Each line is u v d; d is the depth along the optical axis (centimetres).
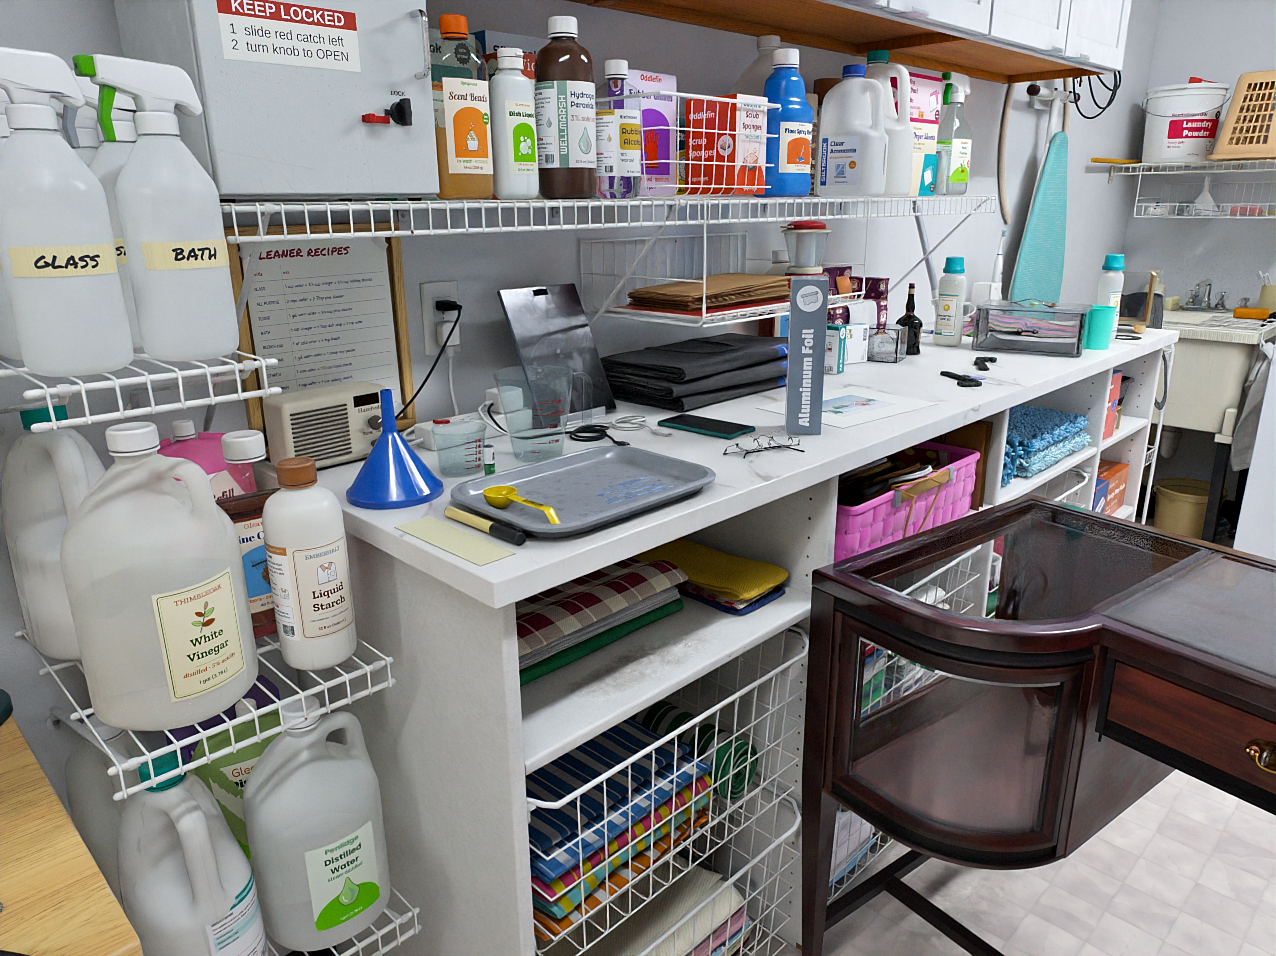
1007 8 189.3
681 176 157.8
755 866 162.7
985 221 273.2
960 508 171.1
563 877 116.9
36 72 71.1
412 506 107.5
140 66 76.5
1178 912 166.6
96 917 71.8
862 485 150.8
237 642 90.7
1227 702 100.5
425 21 100.3
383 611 110.5
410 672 108.8
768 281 164.4
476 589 88.5
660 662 119.4
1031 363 195.0
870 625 121.5
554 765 133.6
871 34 192.8
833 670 127.9
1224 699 100.7
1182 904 168.5
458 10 134.3
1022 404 229.9
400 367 138.7
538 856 117.1
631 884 127.6
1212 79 333.9
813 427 137.7
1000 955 138.4
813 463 123.3
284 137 94.6
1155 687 106.9
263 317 122.0
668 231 176.0
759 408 155.2
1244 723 99.4
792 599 137.7
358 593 114.7
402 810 119.9
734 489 112.6
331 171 99.0
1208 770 104.6
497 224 147.1
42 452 98.3
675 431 141.0
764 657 149.5
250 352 121.1
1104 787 123.1
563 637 119.4
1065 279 329.2
